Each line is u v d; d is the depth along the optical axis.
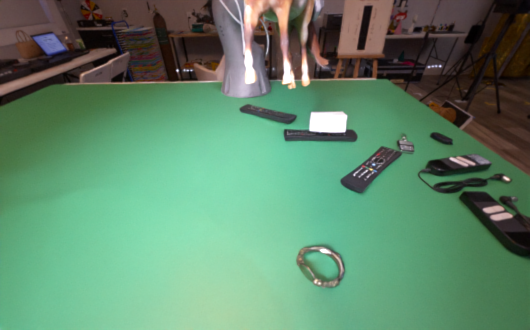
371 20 2.396
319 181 0.583
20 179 0.615
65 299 0.366
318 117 0.703
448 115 2.299
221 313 0.345
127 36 3.062
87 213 0.512
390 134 0.766
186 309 0.351
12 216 0.510
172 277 0.391
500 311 0.339
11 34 2.640
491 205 0.478
